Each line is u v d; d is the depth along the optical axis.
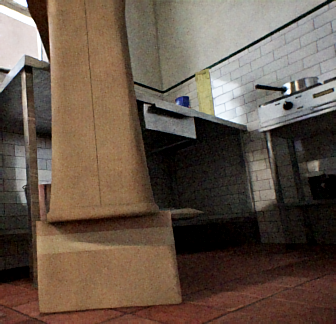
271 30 2.232
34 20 0.954
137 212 0.676
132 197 0.692
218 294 0.778
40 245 0.737
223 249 1.905
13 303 0.850
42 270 0.727
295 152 1.979
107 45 0.770
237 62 2.406
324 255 1.428
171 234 0.728
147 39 2.973
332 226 1.906
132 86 0.808
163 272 0.709
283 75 2.147
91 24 0.780
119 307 0.712
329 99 1.567
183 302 0.720
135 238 0.724
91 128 0.737
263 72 2.251
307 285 0.843
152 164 2.689
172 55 2.918
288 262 1.256
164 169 2.787
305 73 2.050
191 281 0.960
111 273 0.714
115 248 0.723
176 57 2.879
